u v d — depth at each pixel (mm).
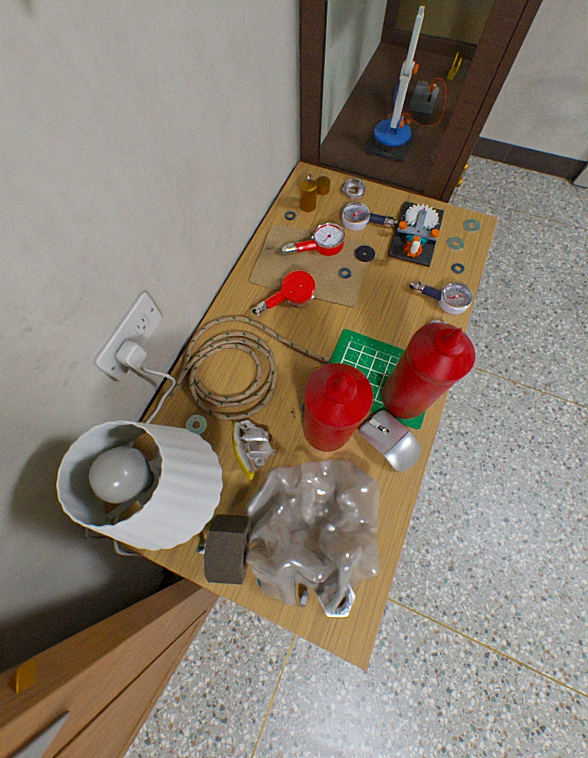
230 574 469
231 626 1139
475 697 1063
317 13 604
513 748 1021
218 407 621
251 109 597
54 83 305
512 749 1020
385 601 508
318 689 1076
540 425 1362
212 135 526
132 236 451
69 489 378
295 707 1061
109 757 770
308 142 810
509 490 1276
